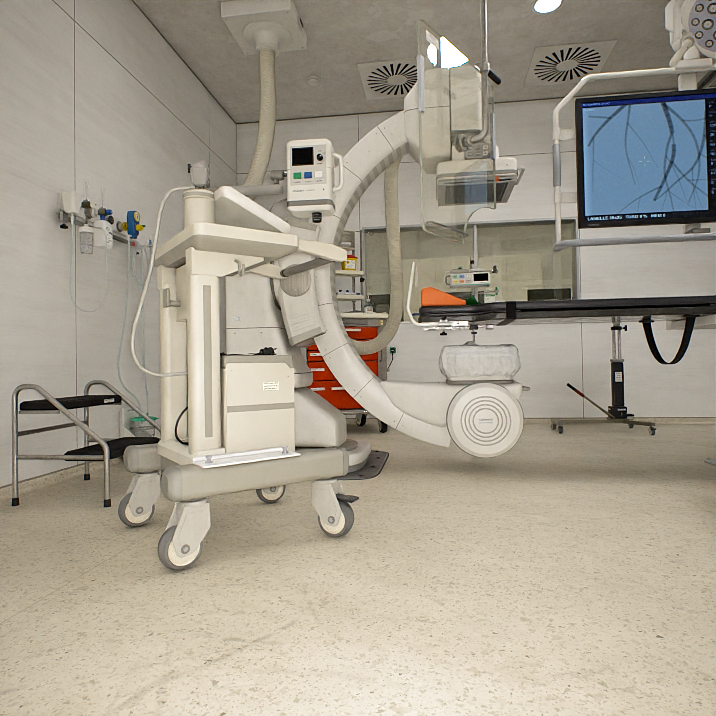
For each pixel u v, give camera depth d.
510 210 4.973
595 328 4.857
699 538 1.715
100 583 1.436
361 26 3.843
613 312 2.622
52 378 2.721
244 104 4.967
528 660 1.033
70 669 1.026
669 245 4.779
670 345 4.768
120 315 3.323
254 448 1.737
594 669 0.999
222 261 1.693
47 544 1.762
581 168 3.164
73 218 2.752
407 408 2.864
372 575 1.463
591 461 3.052
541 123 4.944
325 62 4.296
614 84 4.708
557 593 1.329
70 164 2.885
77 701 0.927
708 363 4.723
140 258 3.561
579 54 4.235
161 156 3.861
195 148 4.419
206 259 1.663
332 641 1.117
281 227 1.852
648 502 2.158
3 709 0.907
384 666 1.022
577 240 3.095
